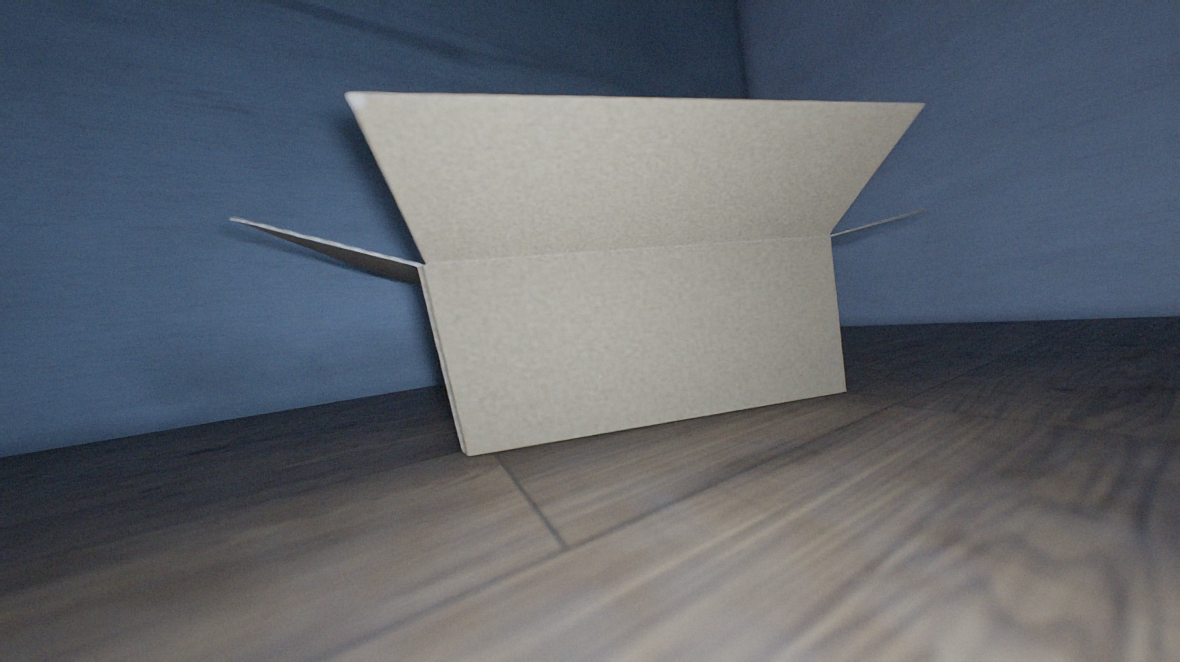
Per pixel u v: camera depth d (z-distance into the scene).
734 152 0.246
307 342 0.637
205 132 0.571
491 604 0.131
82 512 0.259
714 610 0.118
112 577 0.174
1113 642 0.095
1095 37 0.625
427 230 0.247
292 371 0.628
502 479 0.239
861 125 0.249
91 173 0.515
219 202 0.580
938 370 0.411
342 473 0.282
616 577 0.138
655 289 0.308
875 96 0.903
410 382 0.718
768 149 0.250
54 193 0.499
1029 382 0.329
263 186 0.606
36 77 0.491
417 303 0.722
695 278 0.315
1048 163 0.697
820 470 0.205
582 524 0.176
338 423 0.469
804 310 0.340
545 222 0.261
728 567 0.137
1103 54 0.622
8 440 0.484
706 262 0.316
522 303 0.286
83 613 0.150
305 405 0.637
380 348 0.692
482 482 0.238
